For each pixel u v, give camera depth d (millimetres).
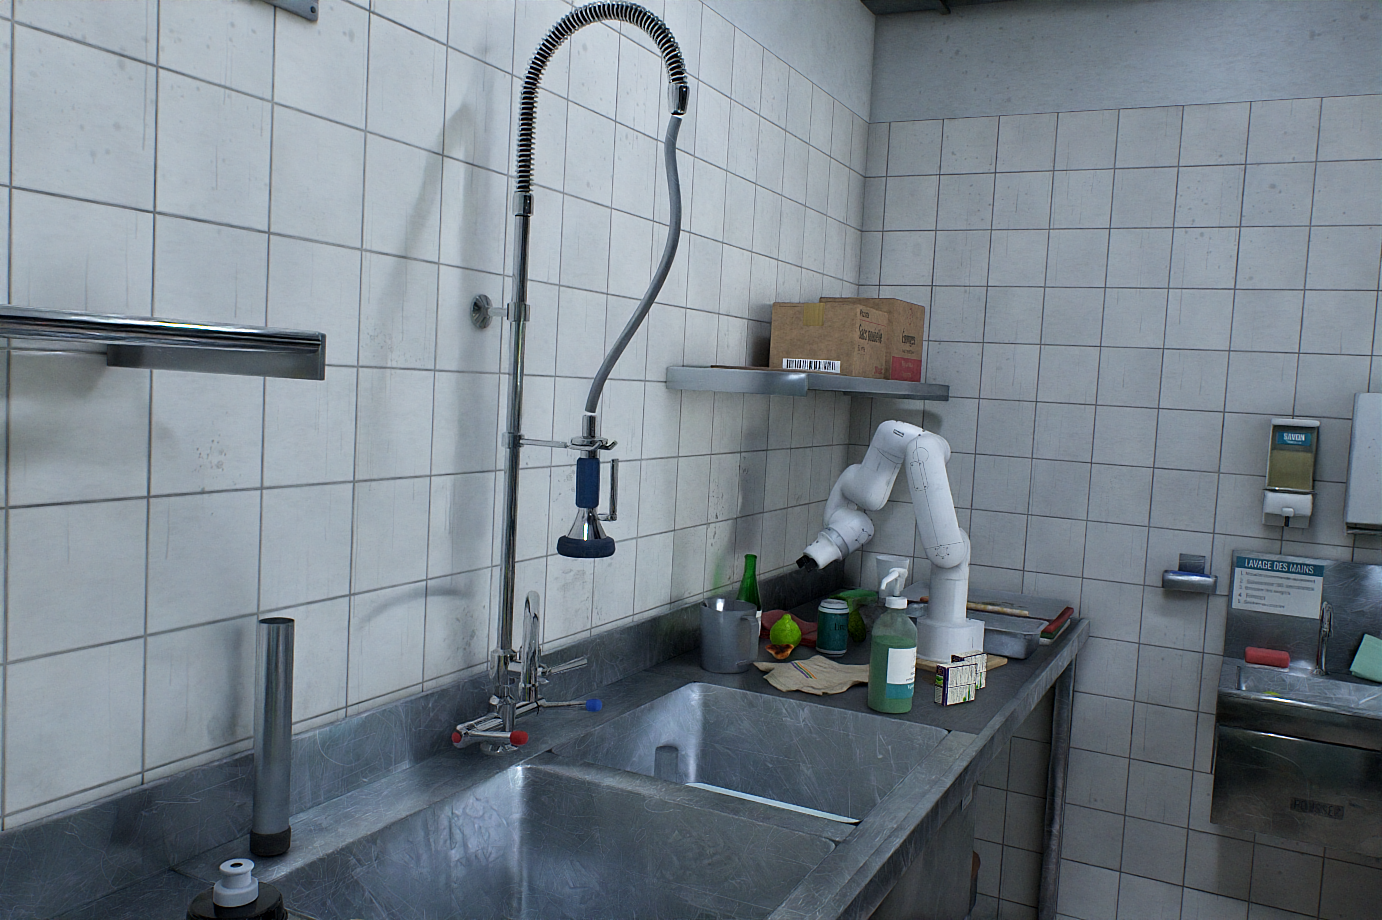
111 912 1145
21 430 1075
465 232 1636
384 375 1510
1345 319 2648
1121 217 2864
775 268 2654
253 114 1286
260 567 1348
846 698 2075
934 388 2877
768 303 2633
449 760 1633
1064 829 2984
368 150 1451
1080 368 2923
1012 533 3018
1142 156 2836
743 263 2493
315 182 1376
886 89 3130
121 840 1190
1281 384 2714
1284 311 2705
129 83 1146
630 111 2017
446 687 1658
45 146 1074
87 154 1112
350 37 1408
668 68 1509
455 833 1509
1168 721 2857
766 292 2618
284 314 1349
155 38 1168
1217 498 2787
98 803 1165
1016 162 2978
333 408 1432
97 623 1162
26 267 1067
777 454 2755
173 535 1235
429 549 1621
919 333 2882
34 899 1108
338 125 1402
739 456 2556
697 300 2309
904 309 2764
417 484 1586
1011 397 3006
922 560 3133
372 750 1525
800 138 2727
